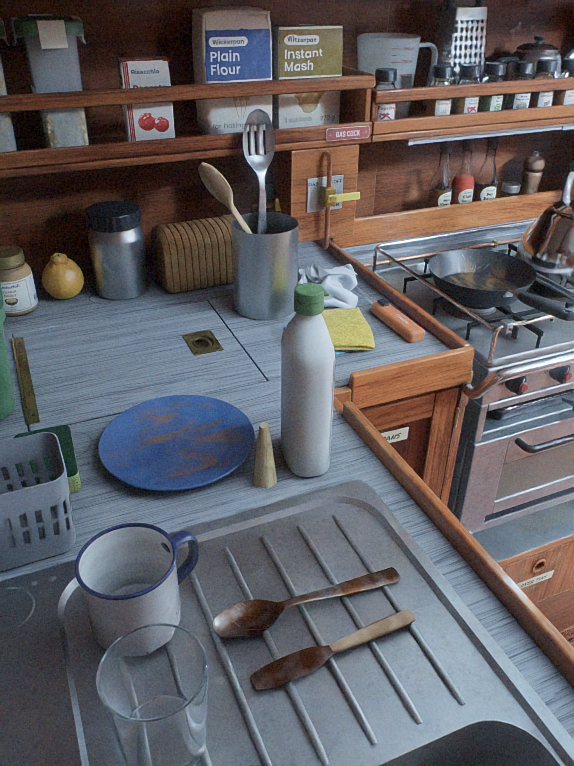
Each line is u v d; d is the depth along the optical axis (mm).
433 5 1334
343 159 1172
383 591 649
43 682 560
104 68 1121
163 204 1283
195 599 641
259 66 1095
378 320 1126
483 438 1204
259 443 745
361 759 515
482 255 1334
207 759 510
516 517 1400
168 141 1038
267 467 757
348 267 1232
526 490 1329
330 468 800
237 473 791
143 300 1184
